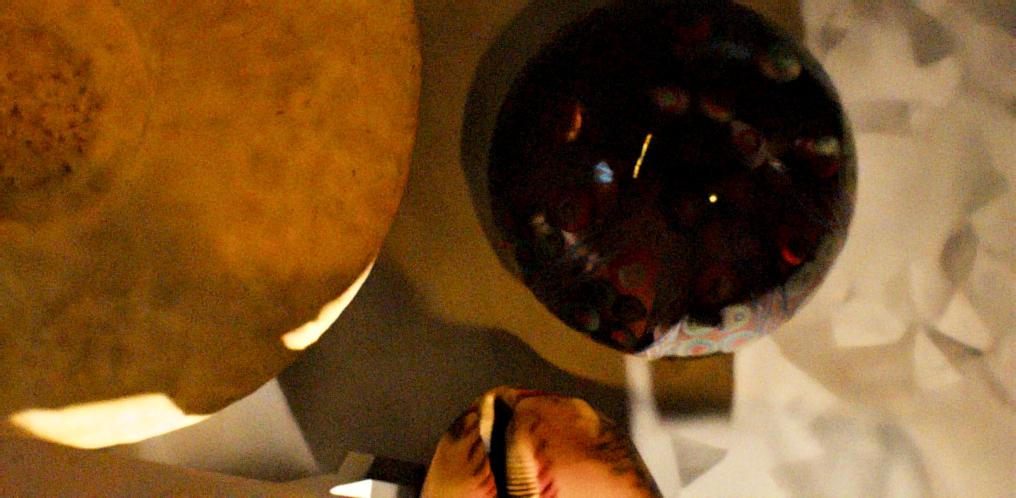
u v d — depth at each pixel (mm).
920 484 290
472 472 243
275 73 241
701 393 287
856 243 294
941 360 294
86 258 236
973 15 303
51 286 236
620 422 284
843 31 298
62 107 244
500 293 284
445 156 285
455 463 243
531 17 290
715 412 287
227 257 242
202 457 274
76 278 237
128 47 243
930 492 290
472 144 286
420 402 280
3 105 242
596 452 246
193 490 207
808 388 290
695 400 286
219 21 237
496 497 244
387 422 279
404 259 282
